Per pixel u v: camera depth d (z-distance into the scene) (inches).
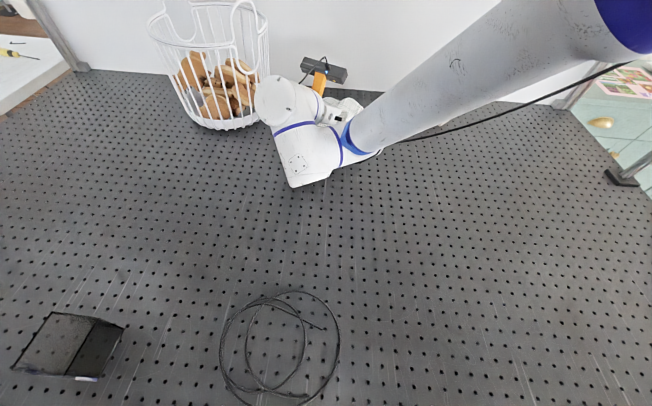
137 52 37.24
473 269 21.90
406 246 22.99
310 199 25.80
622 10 6.28
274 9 31.85
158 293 19.64
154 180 26.49
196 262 21.28
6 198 24.54
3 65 44.29
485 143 32.40
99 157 28.18
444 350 18.07
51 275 20.15
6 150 28.25
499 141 32.76
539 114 36.95
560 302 20.47
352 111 34.49
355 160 23.95
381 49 34.47
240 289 20.08
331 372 17.01
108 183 26.00
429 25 31.93
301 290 20.22
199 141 30.44
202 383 16.37
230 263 21.35
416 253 22.60
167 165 27.86
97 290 19.60
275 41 34.69
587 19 6.79
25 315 18.35
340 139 22.13
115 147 29.24
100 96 35.26
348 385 16.62
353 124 20.32
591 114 43.19
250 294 20.20
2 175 26.08
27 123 31.17
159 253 21.63
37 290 19.42
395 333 18.61
